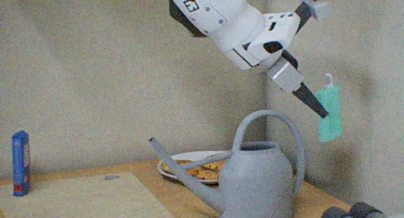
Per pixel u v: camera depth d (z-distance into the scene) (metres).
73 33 1.966
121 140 2.052
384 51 1.742
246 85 2.143
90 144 2.027
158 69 2.053
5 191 1.873
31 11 1.923
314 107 1.693
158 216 1.729
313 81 1.977
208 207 1.785
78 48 1.976
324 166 1.971
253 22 1.600
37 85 1.957
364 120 1.823
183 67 2.075
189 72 2.083
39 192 1.865
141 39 2.025
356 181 1.868
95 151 2.034
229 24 1.586
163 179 1.949
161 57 2.051
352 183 1.882
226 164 1.682
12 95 1.941
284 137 2.111
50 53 1.955
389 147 1.758
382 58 1.750
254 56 1.609
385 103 1.756
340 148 1.909
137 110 2.053
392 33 1.715
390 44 1.724
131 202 1.804
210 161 1.666
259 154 1.671
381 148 1.781
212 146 2.139
